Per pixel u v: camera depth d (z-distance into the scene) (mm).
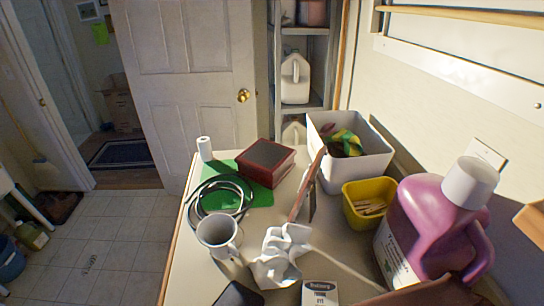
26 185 1599
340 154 643
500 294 252
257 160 632
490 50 274
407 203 318
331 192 585
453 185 249
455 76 339
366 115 742
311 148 705
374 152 621
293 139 1288
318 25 929
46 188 1709
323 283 367
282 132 1266
